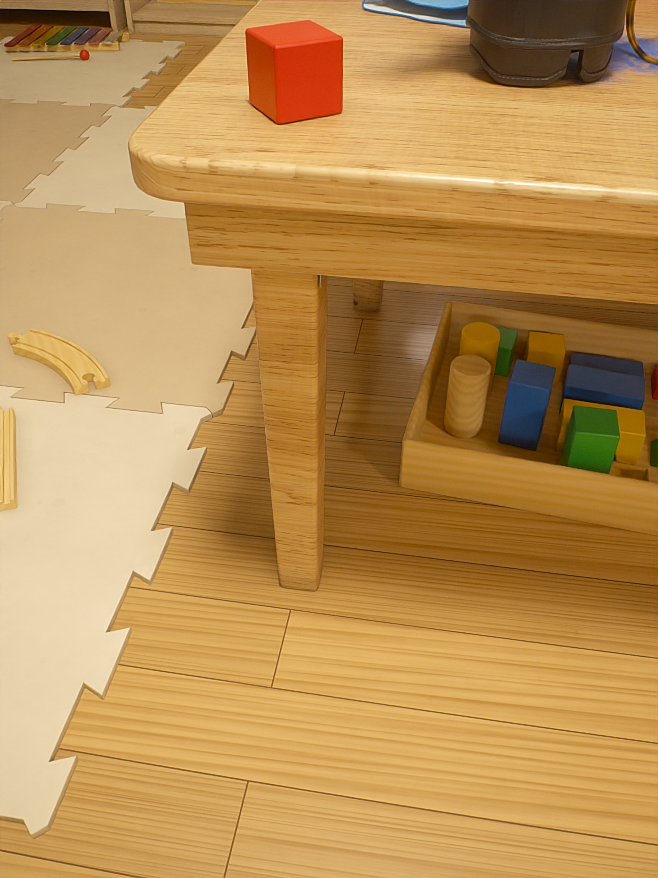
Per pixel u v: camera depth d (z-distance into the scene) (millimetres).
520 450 819
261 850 532
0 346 958
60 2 1989
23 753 574
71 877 518
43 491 775
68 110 1568
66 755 582
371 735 594
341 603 685
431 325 1006
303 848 533
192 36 1987
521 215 383
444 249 430
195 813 550
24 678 620
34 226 1193
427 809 553
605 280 426
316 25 430
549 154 398
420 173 381
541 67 466
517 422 802
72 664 630
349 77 489
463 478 760
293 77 415
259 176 392
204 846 534
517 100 458
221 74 493
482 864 525
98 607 672
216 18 1956
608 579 704
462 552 728
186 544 735
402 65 507
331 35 415
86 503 763
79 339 969
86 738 592
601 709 609
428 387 829
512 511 766
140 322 997
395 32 565
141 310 1018
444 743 589
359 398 896
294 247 444
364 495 782
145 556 713
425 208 389
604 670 635
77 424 850
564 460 760
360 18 593
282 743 589
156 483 783
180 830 542
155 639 657
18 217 1216
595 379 843
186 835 539
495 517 760
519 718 604
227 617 674
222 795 560
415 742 590
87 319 1002
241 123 430
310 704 613
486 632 663
